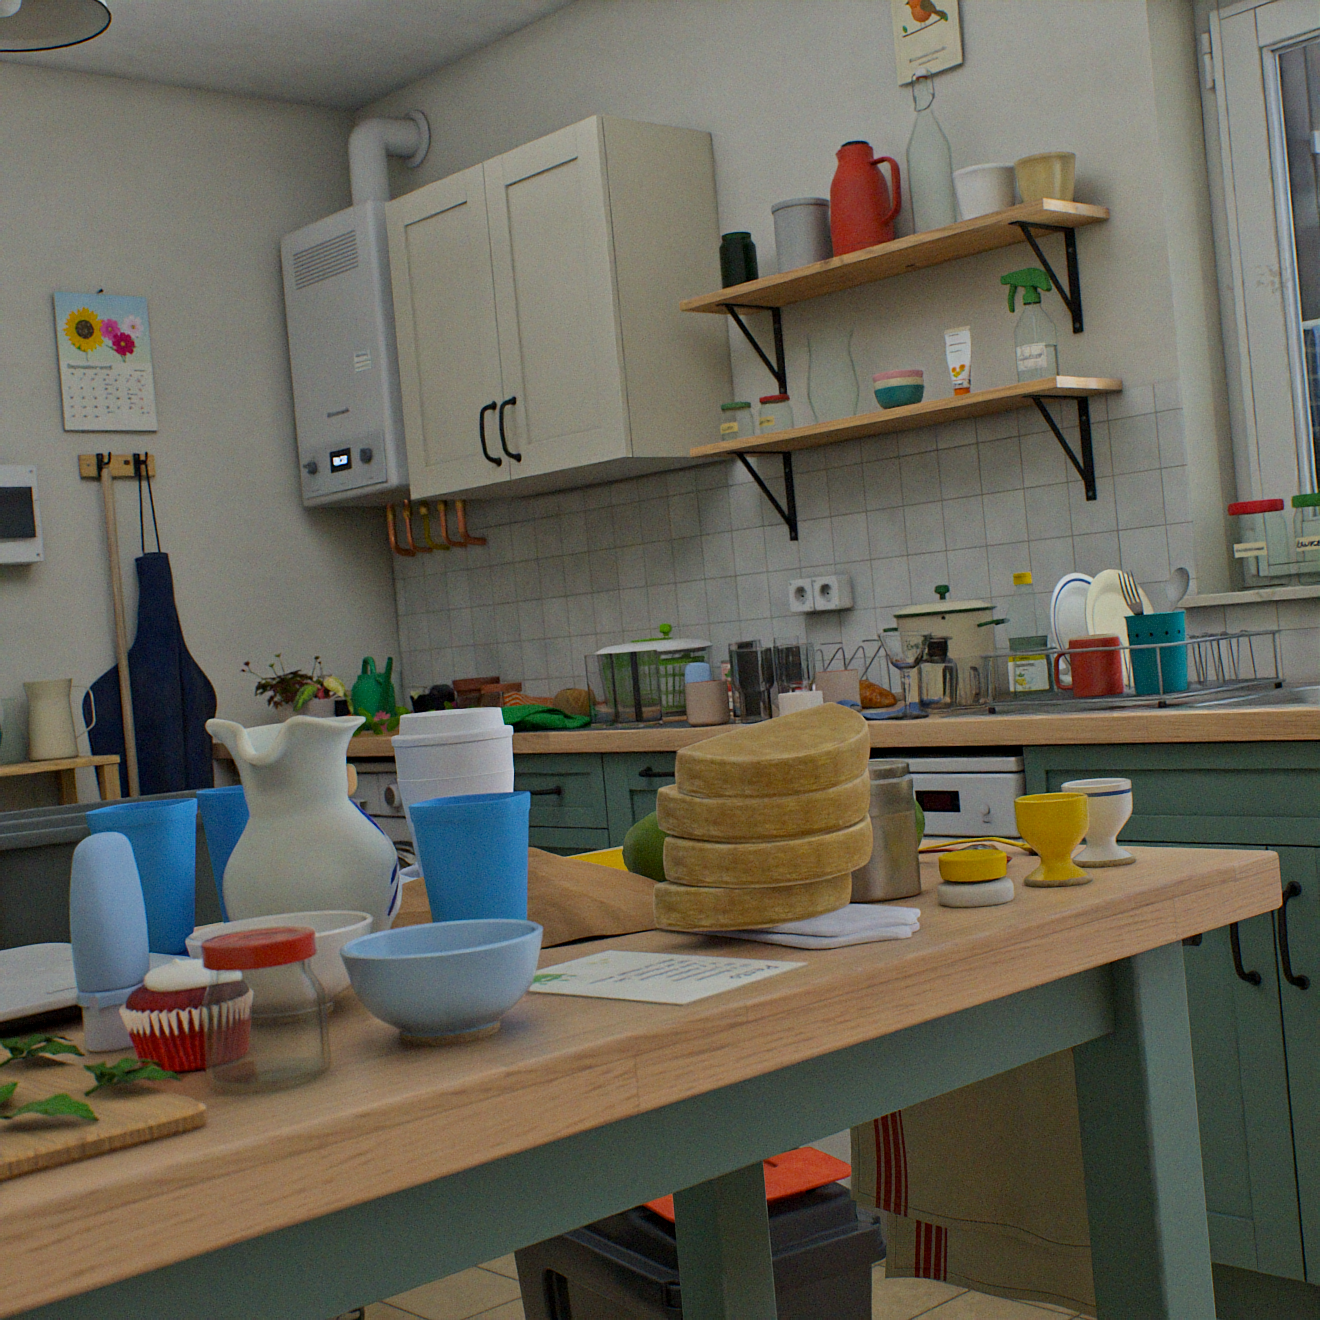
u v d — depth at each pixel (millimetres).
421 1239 870
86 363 4502
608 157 3849
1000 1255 1555
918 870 1218
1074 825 1195
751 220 3982
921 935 1062
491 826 1055
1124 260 3298
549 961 1086
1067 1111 1446
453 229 4240
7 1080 846
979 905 1143
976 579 3581
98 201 4566
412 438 4401
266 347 4857
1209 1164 2628
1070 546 3413
